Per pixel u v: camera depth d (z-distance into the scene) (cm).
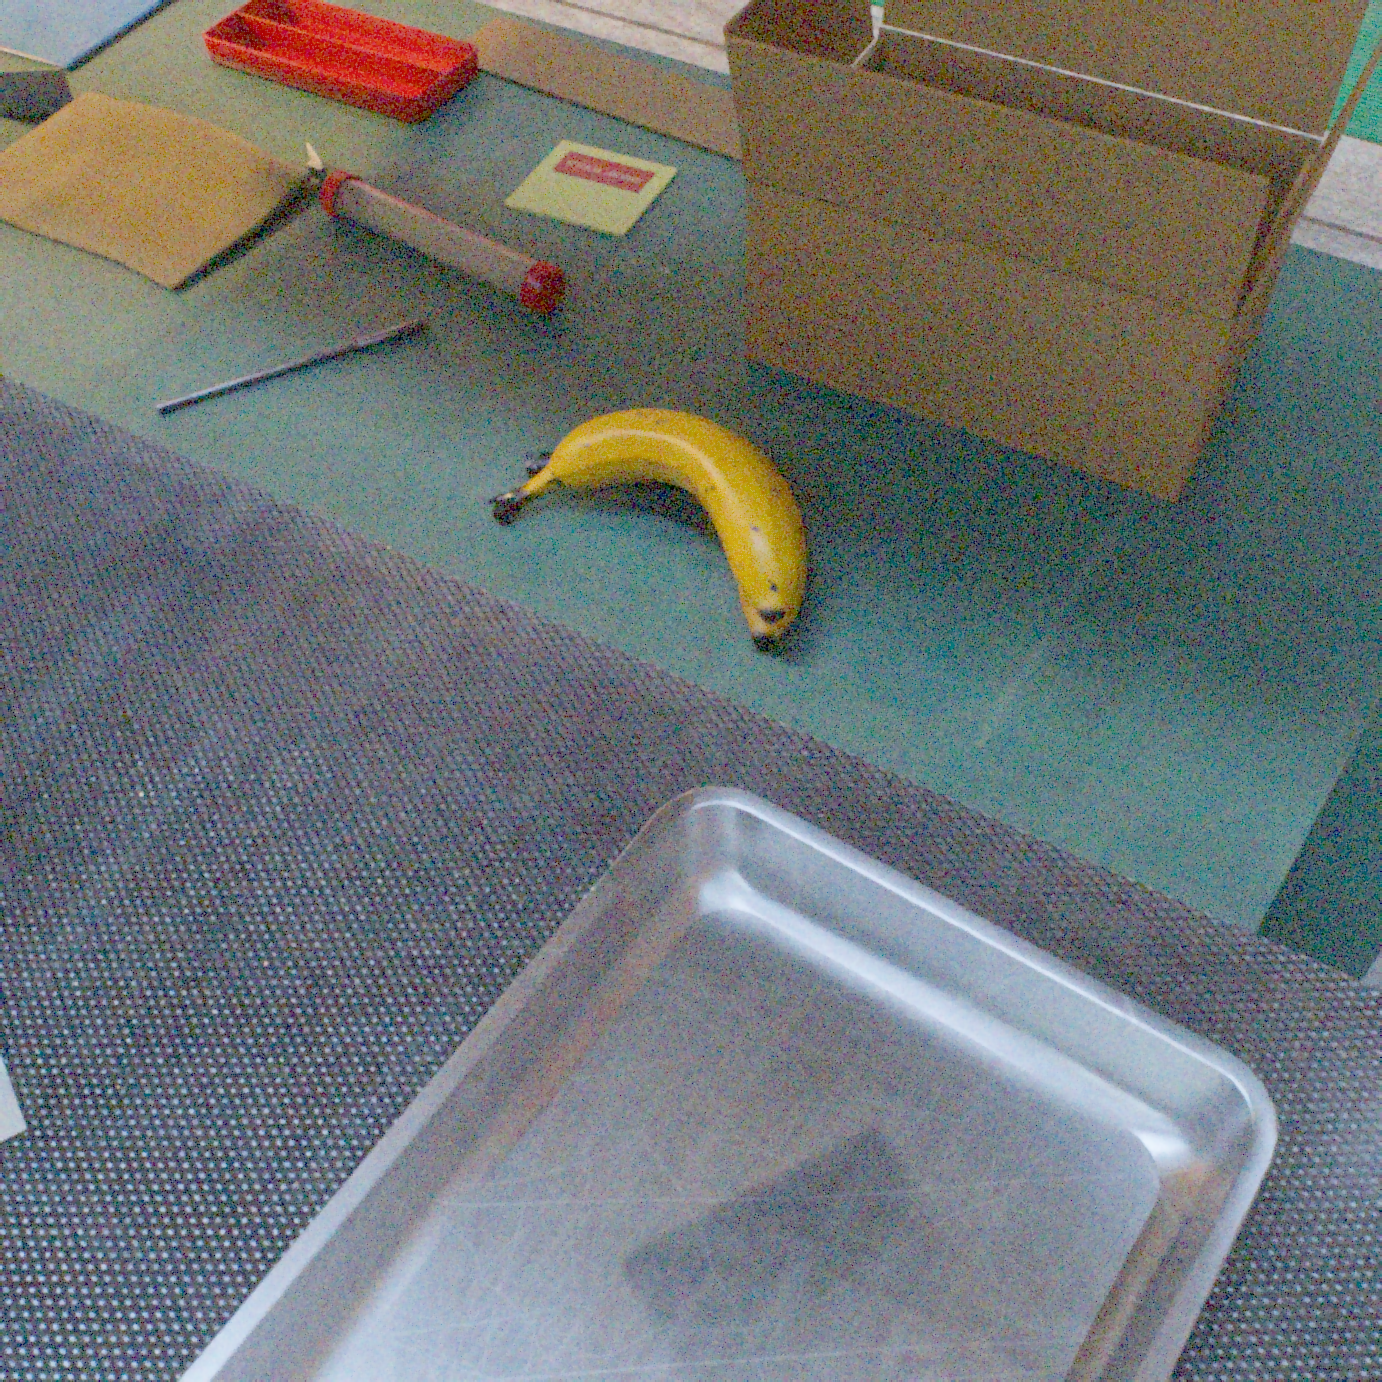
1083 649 71.2
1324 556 74.5
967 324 75.5
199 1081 34.0
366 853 37.7
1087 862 37.1
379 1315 30.6
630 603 73.5
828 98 68.7
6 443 47.2
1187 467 75.1
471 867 37.4
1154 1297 29.8
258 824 38.3
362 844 37.9
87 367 85.2
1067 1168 32.2
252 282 89.6
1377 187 131.2
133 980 35.6
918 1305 30.6
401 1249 31.2
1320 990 34.9
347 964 35.8
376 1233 30.6
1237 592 73.2
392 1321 30.6
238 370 84.7
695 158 96.6
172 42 107.1
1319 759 67.1
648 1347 30.2
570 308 87.5
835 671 70.7
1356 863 51.7
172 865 37.6
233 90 102.9
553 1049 33.8
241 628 42.3
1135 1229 31.4
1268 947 35.6
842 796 38.5
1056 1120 32.9
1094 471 78.0
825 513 76.9
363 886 37.1
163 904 36.9
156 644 42.0
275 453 80.5
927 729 68.5
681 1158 32.6
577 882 37.1
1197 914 36.2
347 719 40.3
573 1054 34.0
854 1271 31.0
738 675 70.6
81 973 35.8
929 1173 32.2
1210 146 79.5
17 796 38.9
